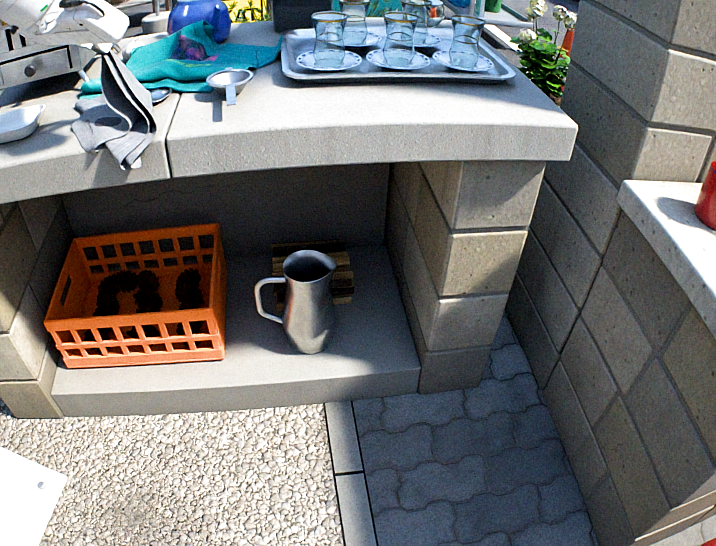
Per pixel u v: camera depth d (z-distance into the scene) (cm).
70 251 117.8
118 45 96.4
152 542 93.6
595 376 98.7
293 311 111.1
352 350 121.1
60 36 56.2
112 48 98.9
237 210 134.3
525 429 117.4
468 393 125.0
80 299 122.6
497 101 78.4
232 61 82.4
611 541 89.6
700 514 85.0
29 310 100.9
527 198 87.4
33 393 104.5
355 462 110.7
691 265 65.6
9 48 76.6
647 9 66.5
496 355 133.8
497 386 126.6
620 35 75.6
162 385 111.4
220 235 128.0
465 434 116.6
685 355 70.1
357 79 79.9
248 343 121.5
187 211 131.8
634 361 84.9
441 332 108.7
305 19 101.5
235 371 115.4
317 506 102.9
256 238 141.6
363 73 78.5
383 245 148.7
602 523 93.8
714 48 64.3
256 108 73.0
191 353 113.7
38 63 75.8
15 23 46.9
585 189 97.4
